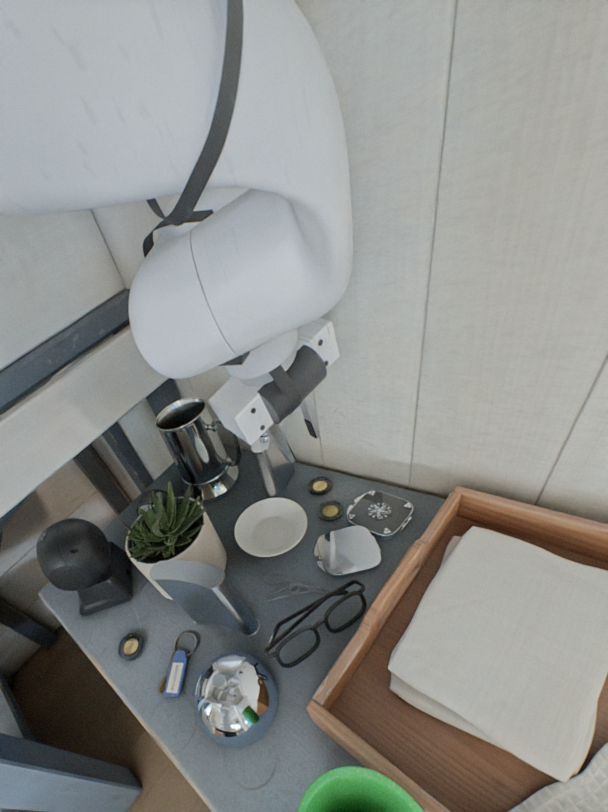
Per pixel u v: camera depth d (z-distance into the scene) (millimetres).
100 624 512
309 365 328
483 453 392
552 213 241
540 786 255
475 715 271
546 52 201
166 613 484
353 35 242
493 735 262
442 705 293
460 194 262
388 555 426
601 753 248
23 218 412
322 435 535
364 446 497
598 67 194
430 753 287
